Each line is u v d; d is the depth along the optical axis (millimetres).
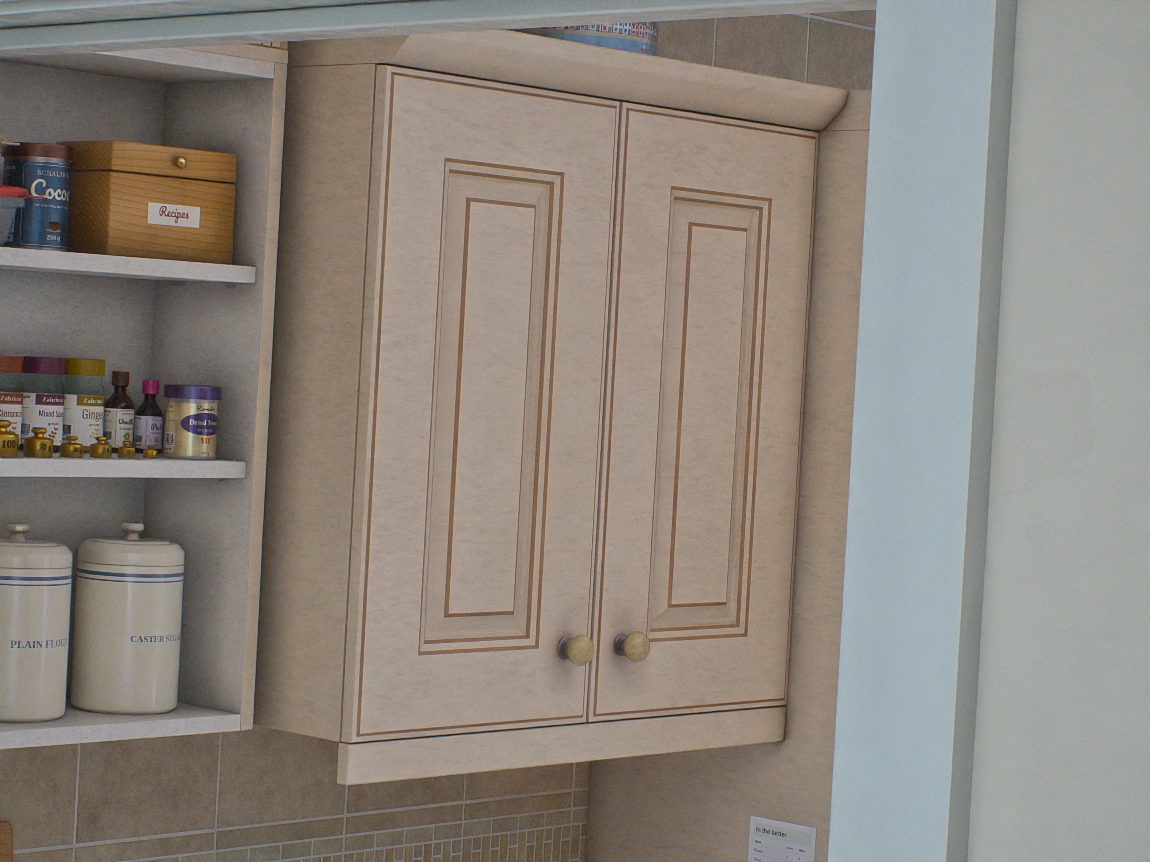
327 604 3001
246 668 3029
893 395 1080
